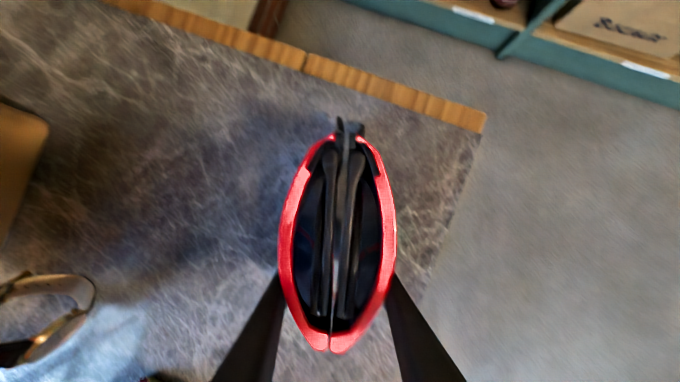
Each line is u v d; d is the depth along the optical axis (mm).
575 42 881
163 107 214
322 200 144
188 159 211
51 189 216
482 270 1057
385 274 131
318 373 199
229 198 208
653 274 1022
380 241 133
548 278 1043
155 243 210
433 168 200
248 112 210
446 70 1095
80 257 213
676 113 1039
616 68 954
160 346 206
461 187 198
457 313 1057
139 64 216
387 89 207
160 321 207
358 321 140
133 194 212
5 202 208
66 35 221
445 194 199
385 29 1116
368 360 197
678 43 799
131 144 214
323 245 133
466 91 1088
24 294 187
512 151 1068
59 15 222
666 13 721
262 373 101
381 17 1119
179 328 206
